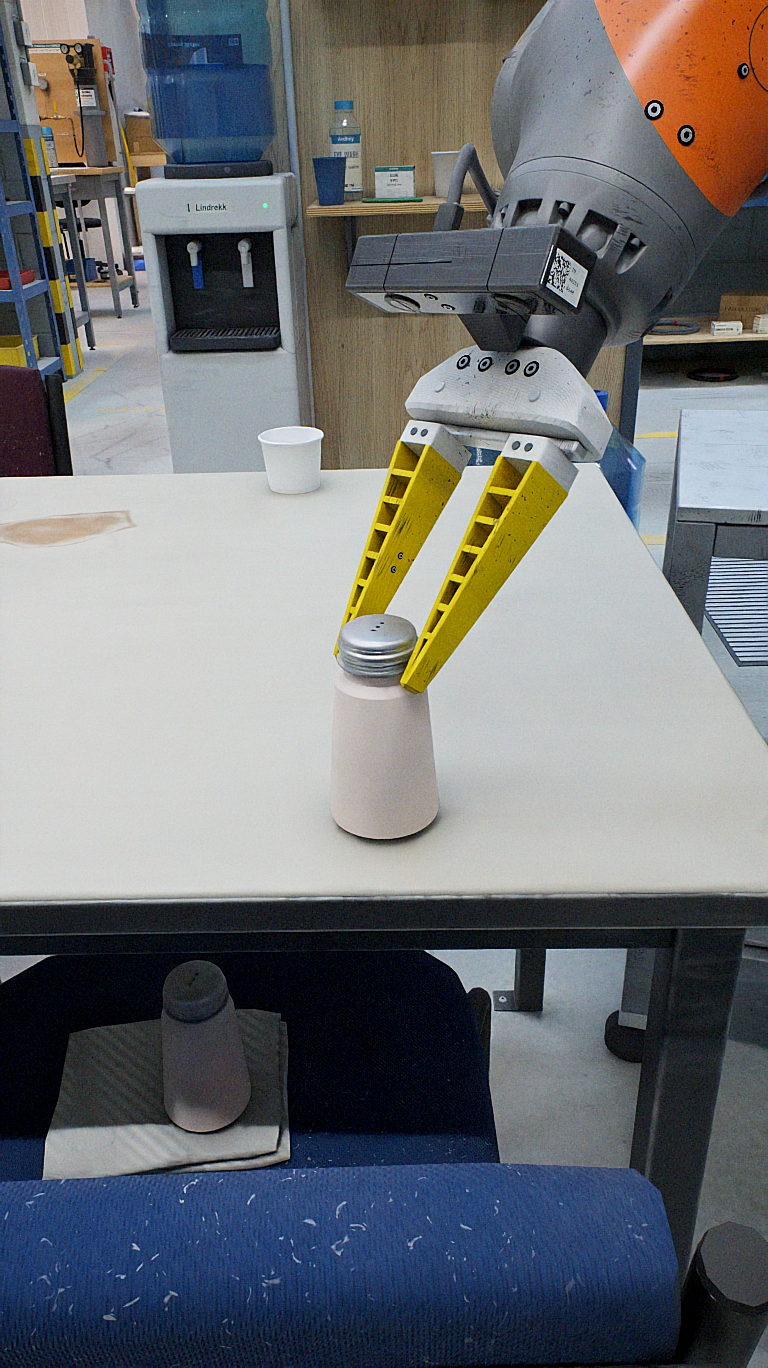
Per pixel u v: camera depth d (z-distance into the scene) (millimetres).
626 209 460
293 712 634
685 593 988
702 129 460
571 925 487
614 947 546
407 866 496
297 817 535
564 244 409
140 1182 268
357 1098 695
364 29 2272
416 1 2246
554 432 466
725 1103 1248
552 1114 1240
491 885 482
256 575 836
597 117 462
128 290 8315
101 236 9441
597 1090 1269
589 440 462
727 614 2473
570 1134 1215
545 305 425
